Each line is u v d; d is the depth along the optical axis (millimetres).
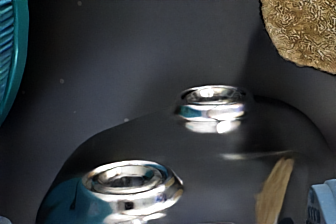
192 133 233
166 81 271
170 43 267
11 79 246
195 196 192
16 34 241
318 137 262
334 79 264
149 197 185
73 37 270
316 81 265
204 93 258
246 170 206
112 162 202
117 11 265
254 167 208
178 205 188
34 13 269
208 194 194
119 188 187
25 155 287
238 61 266
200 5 261
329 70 246
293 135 247
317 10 233
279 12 235
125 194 184
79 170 213
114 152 221
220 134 232
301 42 241
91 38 269
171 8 263
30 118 282
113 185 196
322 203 174
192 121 243
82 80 275
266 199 192
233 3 260
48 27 270
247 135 233
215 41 265
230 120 243
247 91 255
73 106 278
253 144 229
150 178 195
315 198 180
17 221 296
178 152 220
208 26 263
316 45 241
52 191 213
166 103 274
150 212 184
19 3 240
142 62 270
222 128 237
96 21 267
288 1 233
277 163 210
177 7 263
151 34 266
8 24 235
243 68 267
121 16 266
